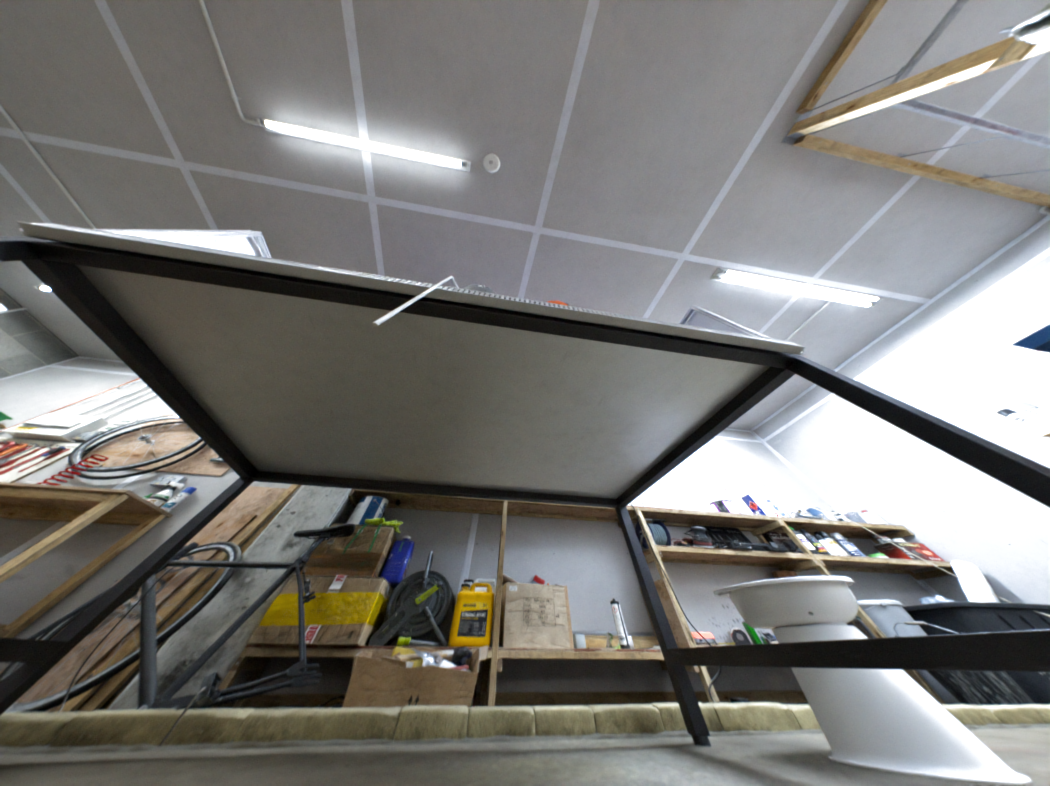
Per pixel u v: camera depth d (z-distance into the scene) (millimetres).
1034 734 930
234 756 670
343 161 1780
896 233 2063
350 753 697
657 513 2060
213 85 1547
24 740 693
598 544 2018
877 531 2391
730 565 2036
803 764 641
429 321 716
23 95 1577
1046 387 1845
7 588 1340
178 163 1790
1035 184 1849
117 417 2322
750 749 749
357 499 1886
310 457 1199
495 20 1386
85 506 1603
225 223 2036
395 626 1282
